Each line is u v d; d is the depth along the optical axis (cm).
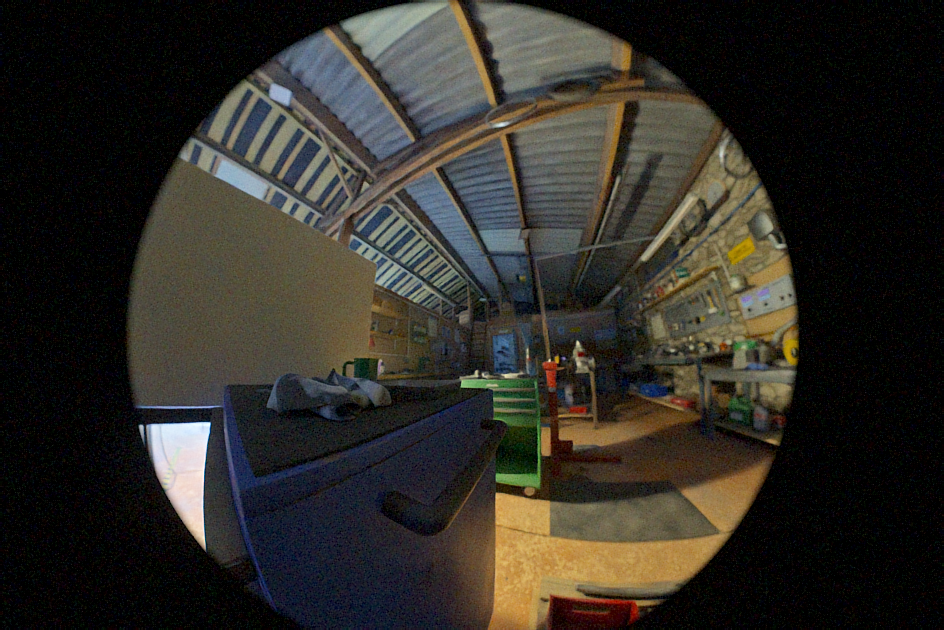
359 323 87.9
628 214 221.7
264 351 48.6
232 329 39.9
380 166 226.3
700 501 48.5
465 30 64.7
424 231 438.9
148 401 16.5
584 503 81.0
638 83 63.4
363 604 6.5
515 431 140.4
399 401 27.5
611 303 462.3
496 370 707.0
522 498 96.3
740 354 84.0
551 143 169.8
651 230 222.7
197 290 30.5
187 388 26.5
